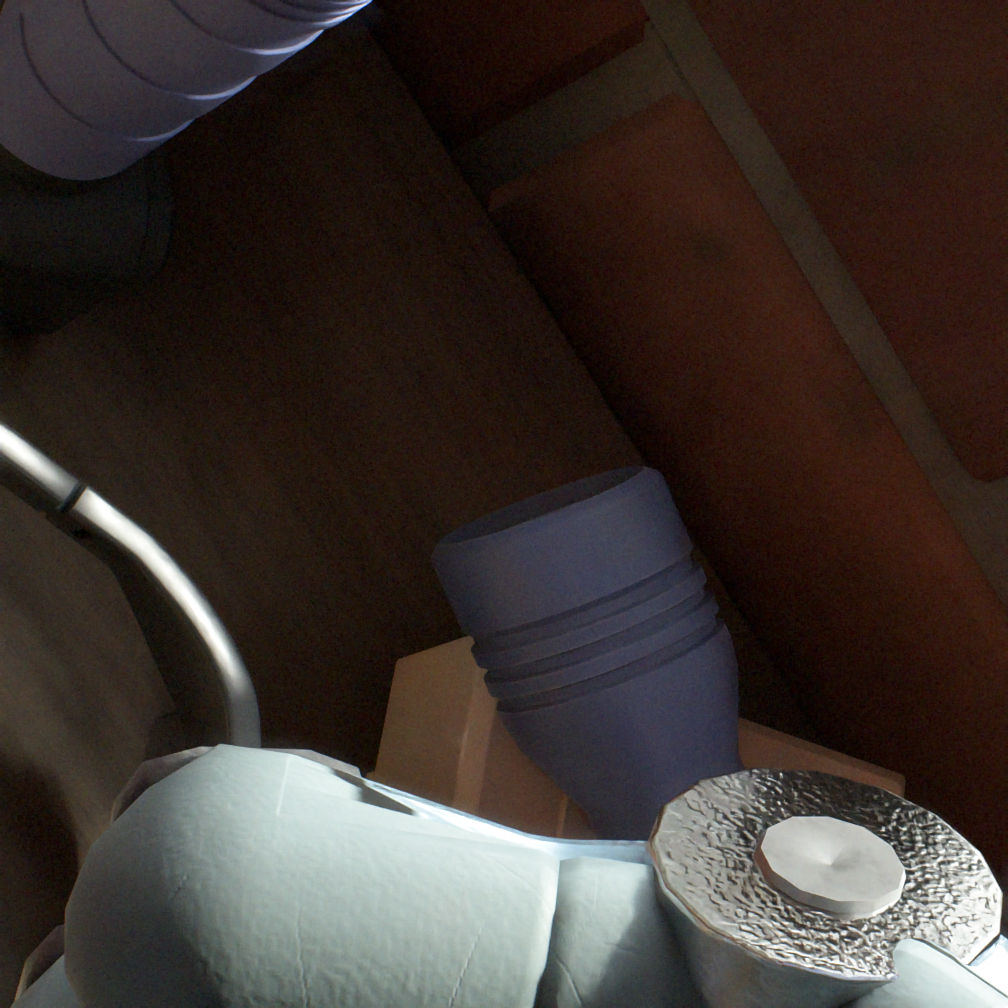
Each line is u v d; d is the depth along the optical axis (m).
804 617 0.558
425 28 0.522
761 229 0.505
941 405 0.501
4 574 0.430
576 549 0.420
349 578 0.479
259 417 0.473
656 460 0.556
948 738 0.554
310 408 0.482
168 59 0.363
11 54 0.379
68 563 0.439
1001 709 0.539
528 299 0.526
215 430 0.466
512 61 0.513
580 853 0.106
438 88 0.529
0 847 0.419
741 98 0.491
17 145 0.390
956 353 0.492
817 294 0.508
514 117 0.527
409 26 0.524
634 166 0.511
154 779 0.105
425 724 0.463
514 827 0.451
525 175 0.534
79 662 0.437
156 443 0.457
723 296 0.517
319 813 0.100
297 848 0.098
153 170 0.422
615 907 0.101
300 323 0.484
